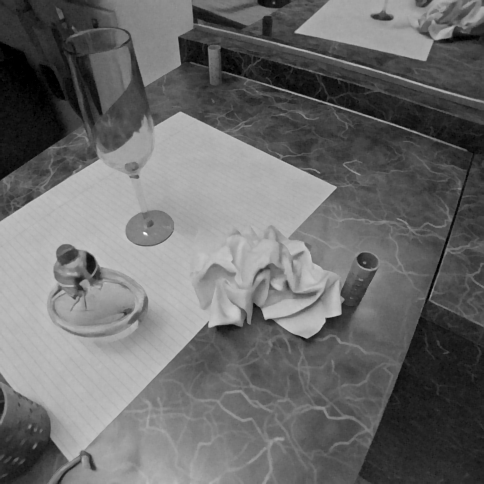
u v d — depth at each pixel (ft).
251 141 1.767
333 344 1.101
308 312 1.145
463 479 2.000
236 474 0.882
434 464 2.089
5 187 1.568
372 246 1.344
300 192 1.532
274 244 1.117
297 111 1.937
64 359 1.072
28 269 1.282
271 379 1.035
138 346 1.099
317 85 1.957
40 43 3.376
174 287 1.232
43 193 1.538
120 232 1.392
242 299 1.062
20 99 3.459
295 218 1.436
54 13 2.896
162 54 2.645
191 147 1.736
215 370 1.052
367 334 1.121
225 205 1.485
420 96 1.762
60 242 1.362
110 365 1.061
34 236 1.382
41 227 1.411
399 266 1.285
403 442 2.122
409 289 1.224
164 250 1.335
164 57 2.655
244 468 0.891
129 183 1.572
